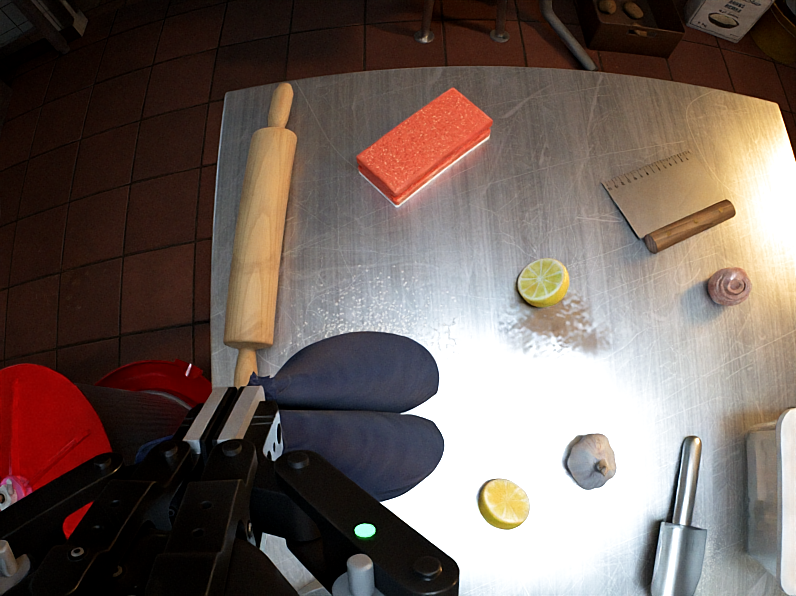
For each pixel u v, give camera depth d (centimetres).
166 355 148.8
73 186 143.3
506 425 65.6
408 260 64.1
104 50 140.8
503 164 64.4
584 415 66.2
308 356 28.3
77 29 133.6
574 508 66.5
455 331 64.8
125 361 147.9
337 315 63.8
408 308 64.4
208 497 11.4
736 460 67.8
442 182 64.0
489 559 66.1
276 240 59.1
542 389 65.7
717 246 66.7
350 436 27.0
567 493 66.4
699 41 155.9
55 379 67.3
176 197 146.8
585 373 66.0
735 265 66.9
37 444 67.4
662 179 65.4
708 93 65.9
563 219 65.2
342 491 12.8
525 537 66.3
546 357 65.6
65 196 143.3
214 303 62.7
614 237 65.7
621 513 67.0
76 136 142.1
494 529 66.0
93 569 9.1
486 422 65.5
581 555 66.8
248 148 62.1
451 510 65.6
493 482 63.8
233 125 61.7
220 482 11.9
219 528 10.6
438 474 65.3
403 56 149.6
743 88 157.7
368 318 64.1
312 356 27.7
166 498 12.5
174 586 8.8
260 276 58.0
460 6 149.9
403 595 10.5
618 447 66.6
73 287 145.3
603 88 64.8
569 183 65.0
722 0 133.9
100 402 76.3
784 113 159.1
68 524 68.2
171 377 118.4
